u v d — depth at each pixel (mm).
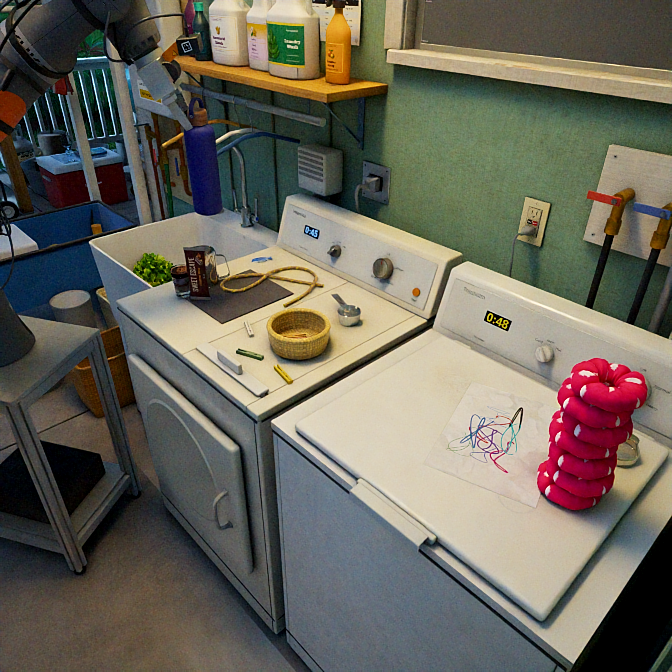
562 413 913
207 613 1770
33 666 1626
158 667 1630
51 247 2797
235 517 1450
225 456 1335
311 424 1134
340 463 1060
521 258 1478
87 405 2552
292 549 1358
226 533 1558
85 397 2488
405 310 1579
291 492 1237
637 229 1219
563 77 1200
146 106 2416
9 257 2685
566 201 1330
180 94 1310
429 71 1467
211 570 1897
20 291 2795
